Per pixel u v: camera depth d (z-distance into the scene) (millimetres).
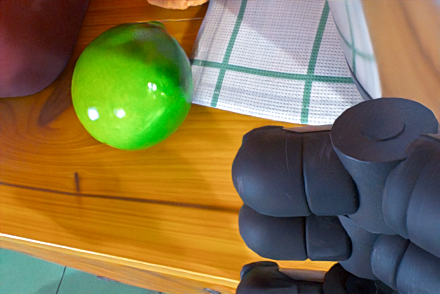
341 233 117
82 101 207
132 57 201
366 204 97
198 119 240
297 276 134
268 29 243
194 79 249
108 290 1266
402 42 128
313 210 101
